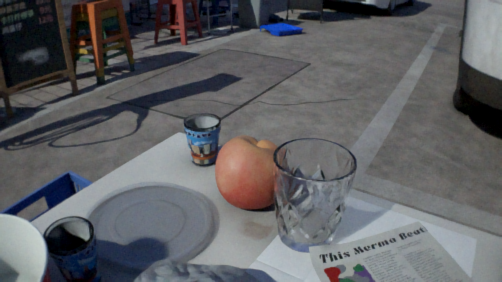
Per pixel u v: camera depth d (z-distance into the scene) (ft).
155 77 8.442
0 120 6.235
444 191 4.573
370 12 18.671
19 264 1.020
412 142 5.779
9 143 5.726
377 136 5.943
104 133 6.015
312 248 1.167
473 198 4.401
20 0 6.370
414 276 1.074
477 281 1.022
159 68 9.058
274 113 6.677
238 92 7.553
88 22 7.675
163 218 1.354
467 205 4.278
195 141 1.581
